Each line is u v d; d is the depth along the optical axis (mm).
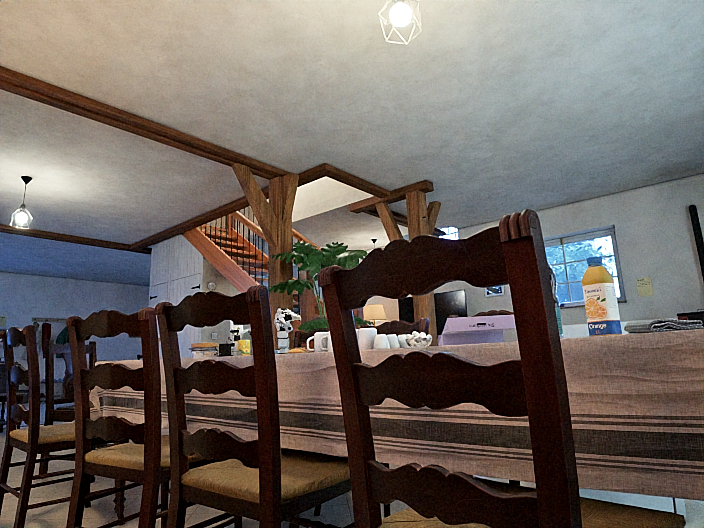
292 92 3287
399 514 847
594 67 3104
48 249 7342
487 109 3638
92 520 2096
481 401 618
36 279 9344
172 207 5627
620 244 5693
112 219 5971
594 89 3383
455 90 3350
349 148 4243
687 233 5224
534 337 559
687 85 3341
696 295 5086
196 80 3076
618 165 4889
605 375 833
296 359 1365
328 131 3898
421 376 692
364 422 827
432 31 2704
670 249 5320
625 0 2470
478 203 6022
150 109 3400
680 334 756
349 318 859
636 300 5490
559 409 536
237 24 2568
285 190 4587
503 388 596
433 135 4054
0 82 2832
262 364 1050
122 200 5289
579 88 3366
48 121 3463
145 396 1396
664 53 2951
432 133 4015
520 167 4858
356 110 3578
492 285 605
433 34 2731
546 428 547
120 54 2754
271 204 4649
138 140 3870
